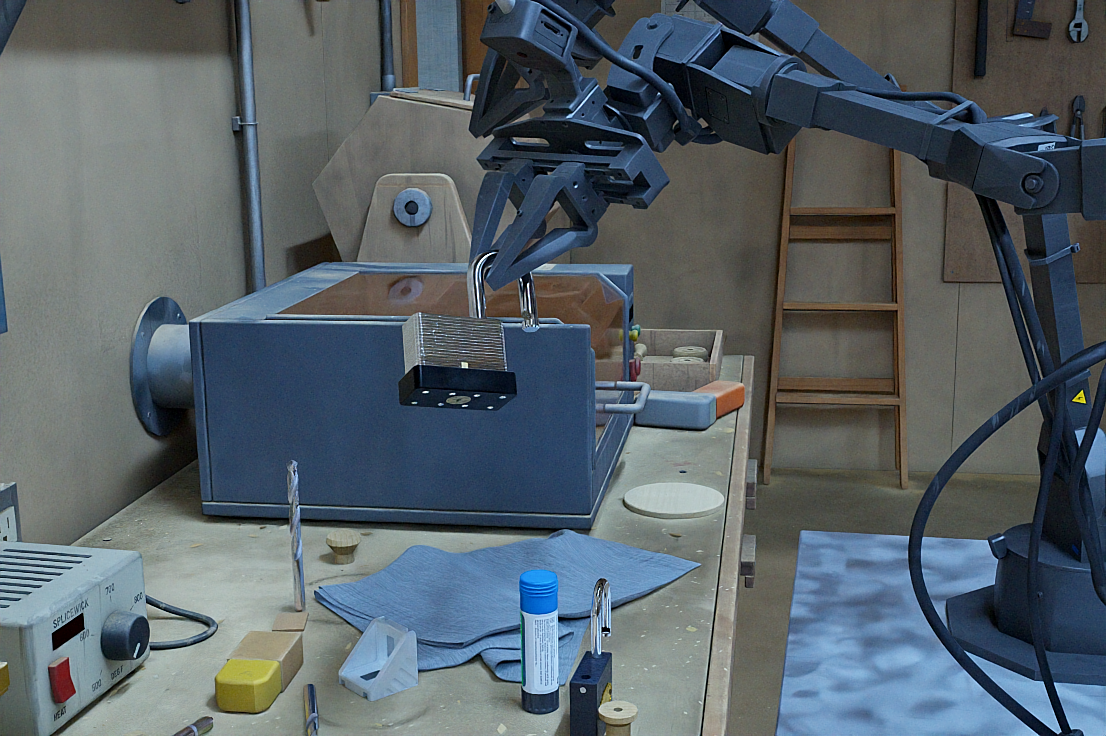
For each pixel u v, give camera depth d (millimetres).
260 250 1701
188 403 1459
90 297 1330
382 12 2266
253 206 1688
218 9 1622
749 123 913
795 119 867
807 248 4360
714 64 927
